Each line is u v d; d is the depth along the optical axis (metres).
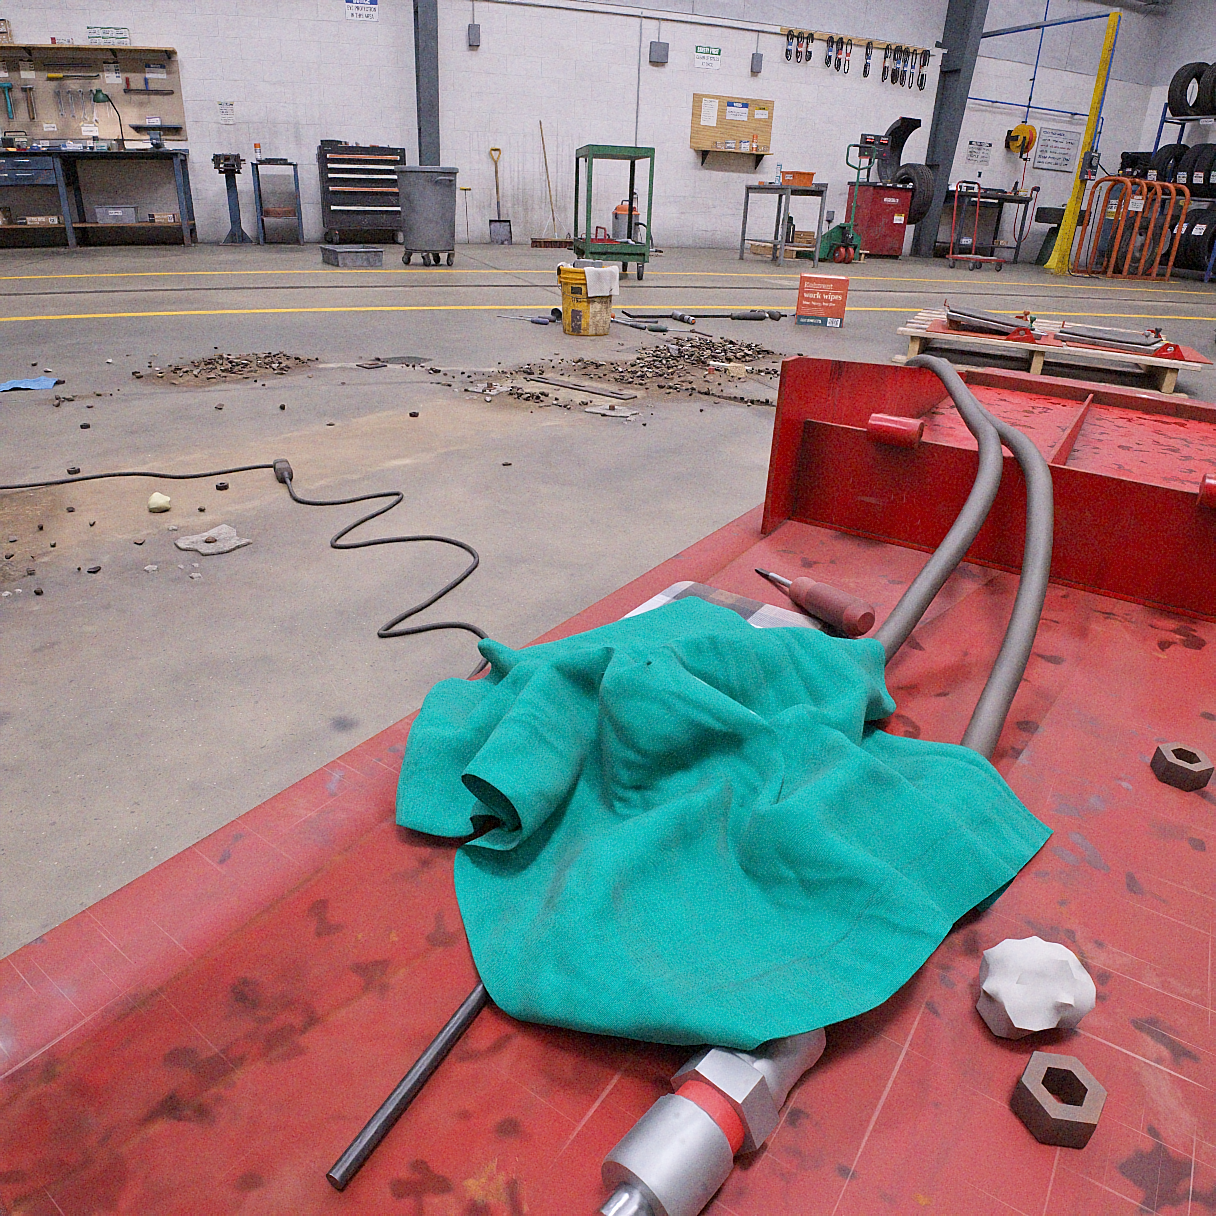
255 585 1.254
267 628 1.135
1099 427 1.274
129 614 1.155
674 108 9.884
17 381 2.444
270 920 0.362
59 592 1.207
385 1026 0.318
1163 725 0.530
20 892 0.692
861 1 10.142
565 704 0.431
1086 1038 0.322
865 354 3.449
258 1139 0.275
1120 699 0.557
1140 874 0.406
